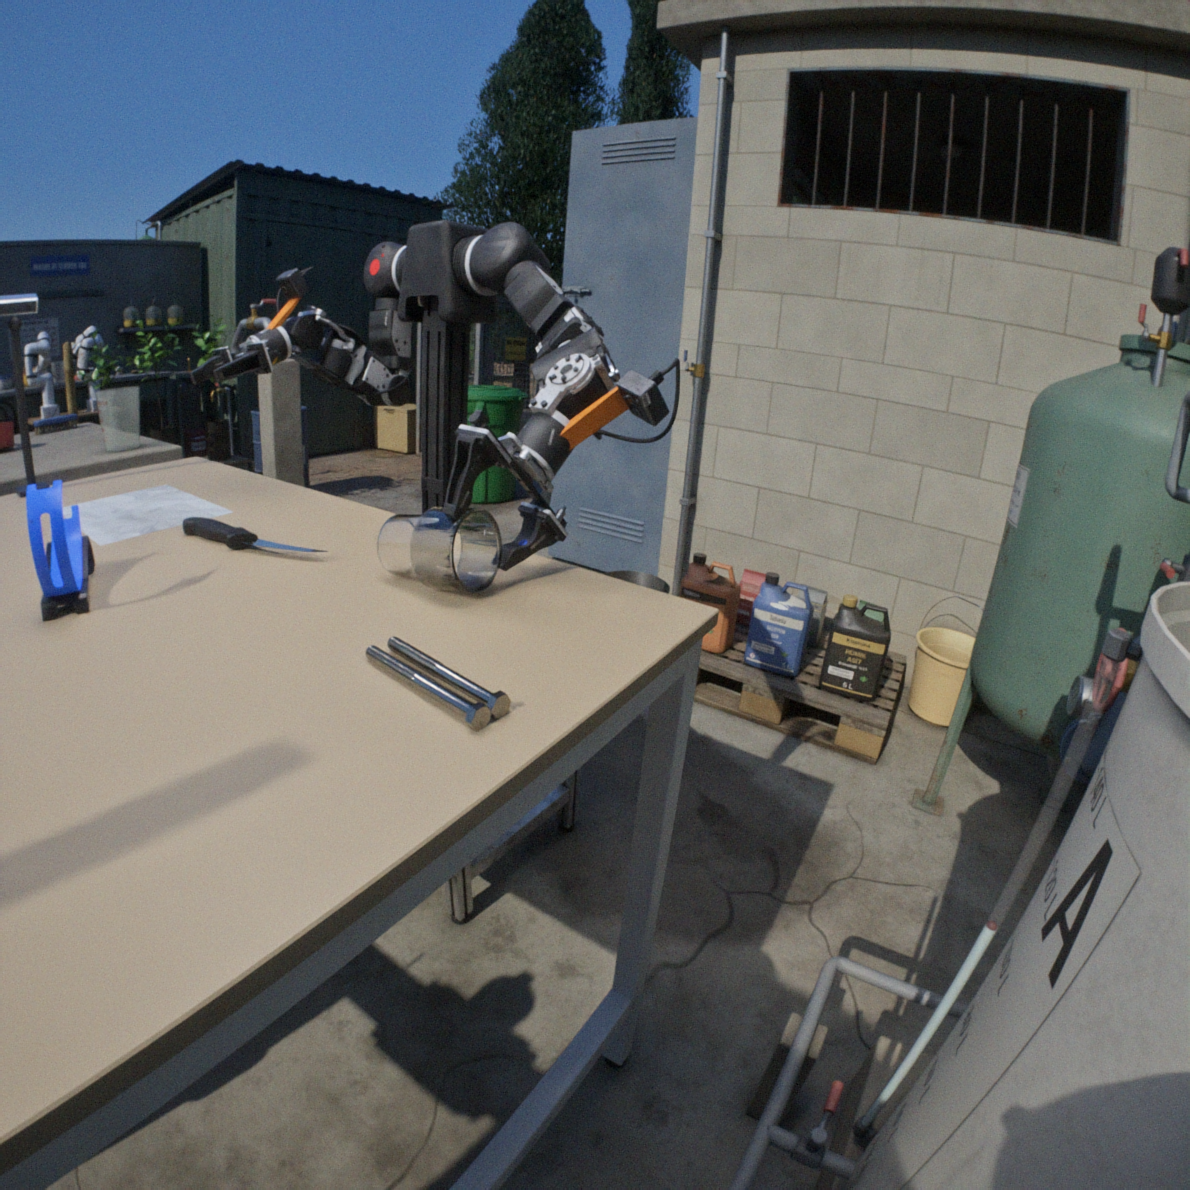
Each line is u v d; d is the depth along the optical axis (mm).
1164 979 236
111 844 270
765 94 1901
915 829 1500
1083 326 1585
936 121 2273
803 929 1205
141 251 4083
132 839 277
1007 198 3013
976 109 2039
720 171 2083
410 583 645
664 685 588
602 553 3073
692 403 2344
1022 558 1202
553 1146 777
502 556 645
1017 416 1783
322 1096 797
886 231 1845
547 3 7614
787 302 2105
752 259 2126
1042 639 1145
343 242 5112
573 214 2653
